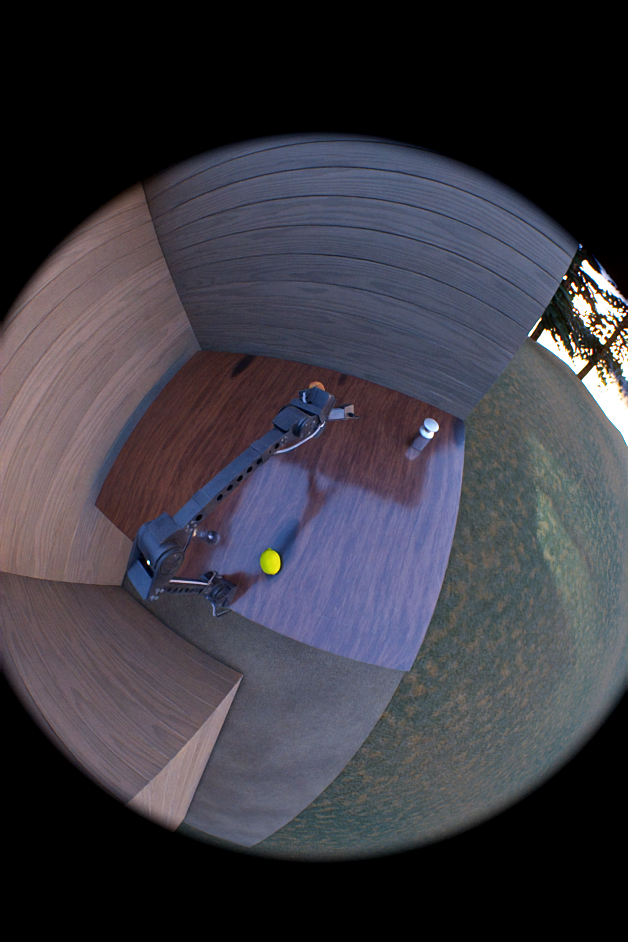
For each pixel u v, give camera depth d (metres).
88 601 0.853
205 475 0.936
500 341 0.654
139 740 0.273
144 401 1.204
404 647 0.711
